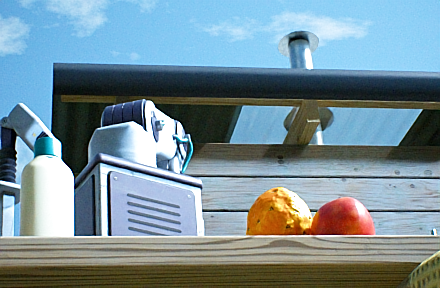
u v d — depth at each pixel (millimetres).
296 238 1069
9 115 1906
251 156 3592
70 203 1135
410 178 3672
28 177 1129
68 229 1117
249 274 1059
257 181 3546
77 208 1341
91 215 1297
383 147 3704
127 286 1056
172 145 1767
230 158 3574
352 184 3604
